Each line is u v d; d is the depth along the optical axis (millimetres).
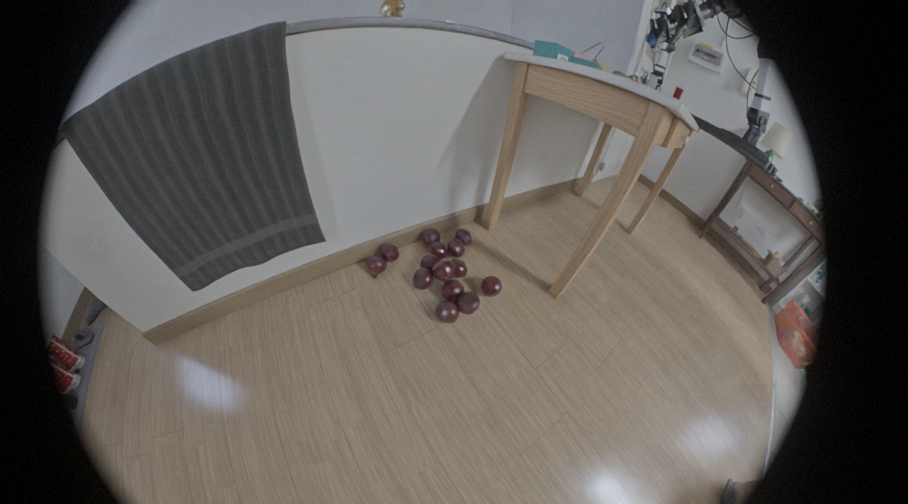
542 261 944
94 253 256
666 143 429
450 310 685
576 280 877
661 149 1464
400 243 949
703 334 654
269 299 753
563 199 1327
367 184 702
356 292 803
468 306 697
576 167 1298
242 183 467
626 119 387
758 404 343
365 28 383
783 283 559
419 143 693
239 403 489
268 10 674
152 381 438
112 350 440
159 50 448
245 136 402
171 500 217
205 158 367
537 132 911
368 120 562
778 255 661
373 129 587
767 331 579
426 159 749
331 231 747
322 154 560
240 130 385
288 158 495
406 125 628
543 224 1126
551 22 1074
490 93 672
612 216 515
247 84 329
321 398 547
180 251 446
